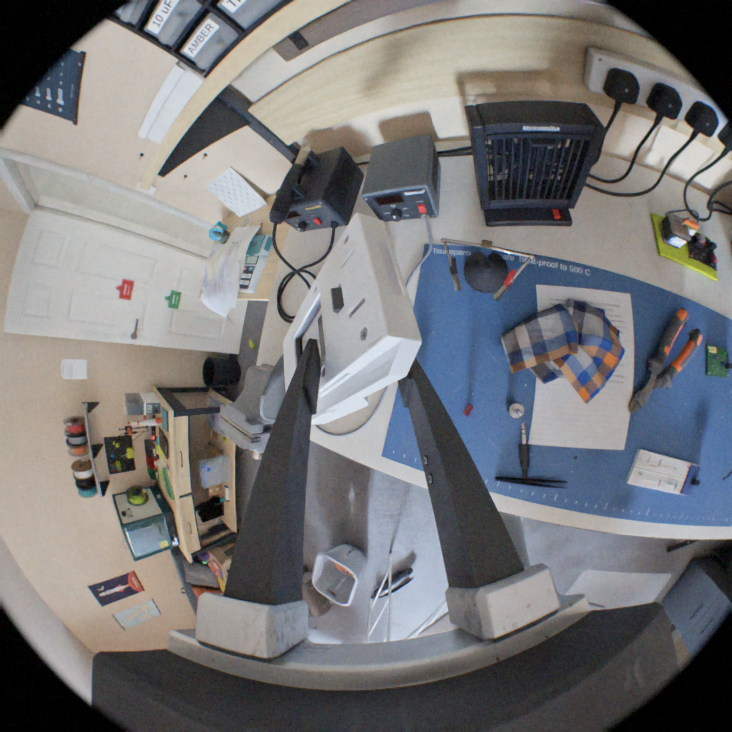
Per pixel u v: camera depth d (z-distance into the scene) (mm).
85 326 802
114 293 948
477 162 201
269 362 522
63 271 581
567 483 242
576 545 758
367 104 266
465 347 328
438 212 338
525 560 446
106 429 1101
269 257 626
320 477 1549
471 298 325
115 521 1068
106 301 909
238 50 52
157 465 1357
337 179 354
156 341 1309
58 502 615
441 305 347
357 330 81
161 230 1223
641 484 172
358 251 83
